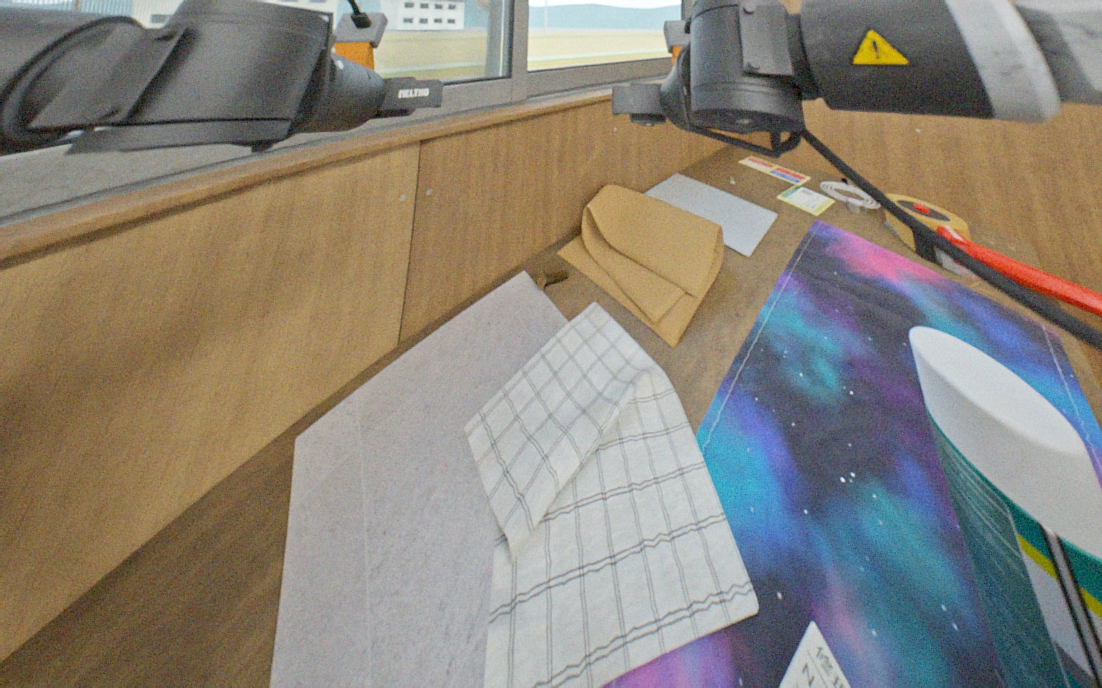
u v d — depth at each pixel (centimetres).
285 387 42.0
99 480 35.8
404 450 38.7
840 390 45.5
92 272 34.4
